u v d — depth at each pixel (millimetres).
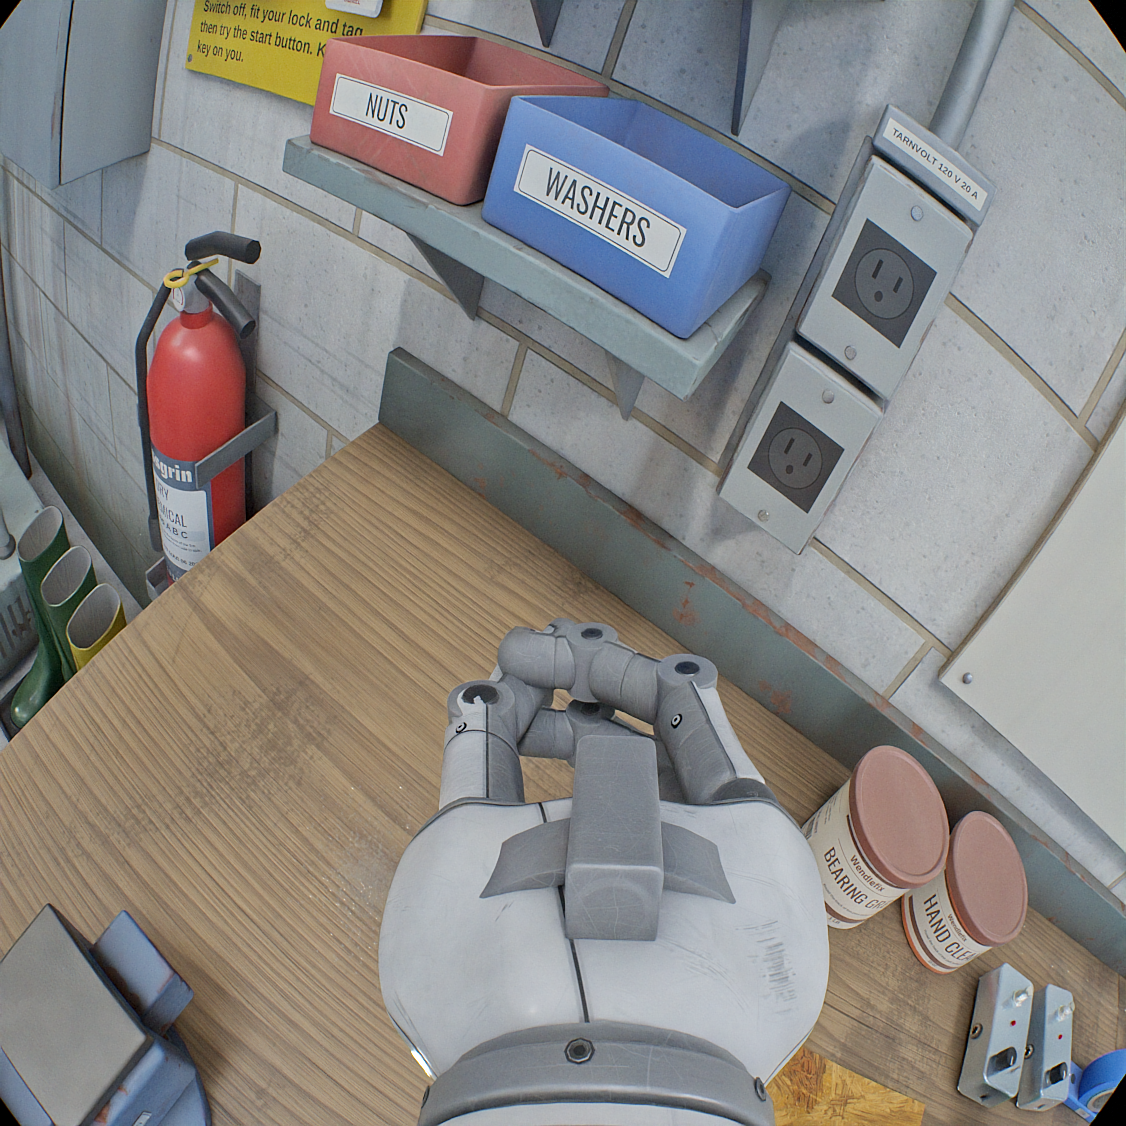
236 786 374
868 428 373
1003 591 415
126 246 766
